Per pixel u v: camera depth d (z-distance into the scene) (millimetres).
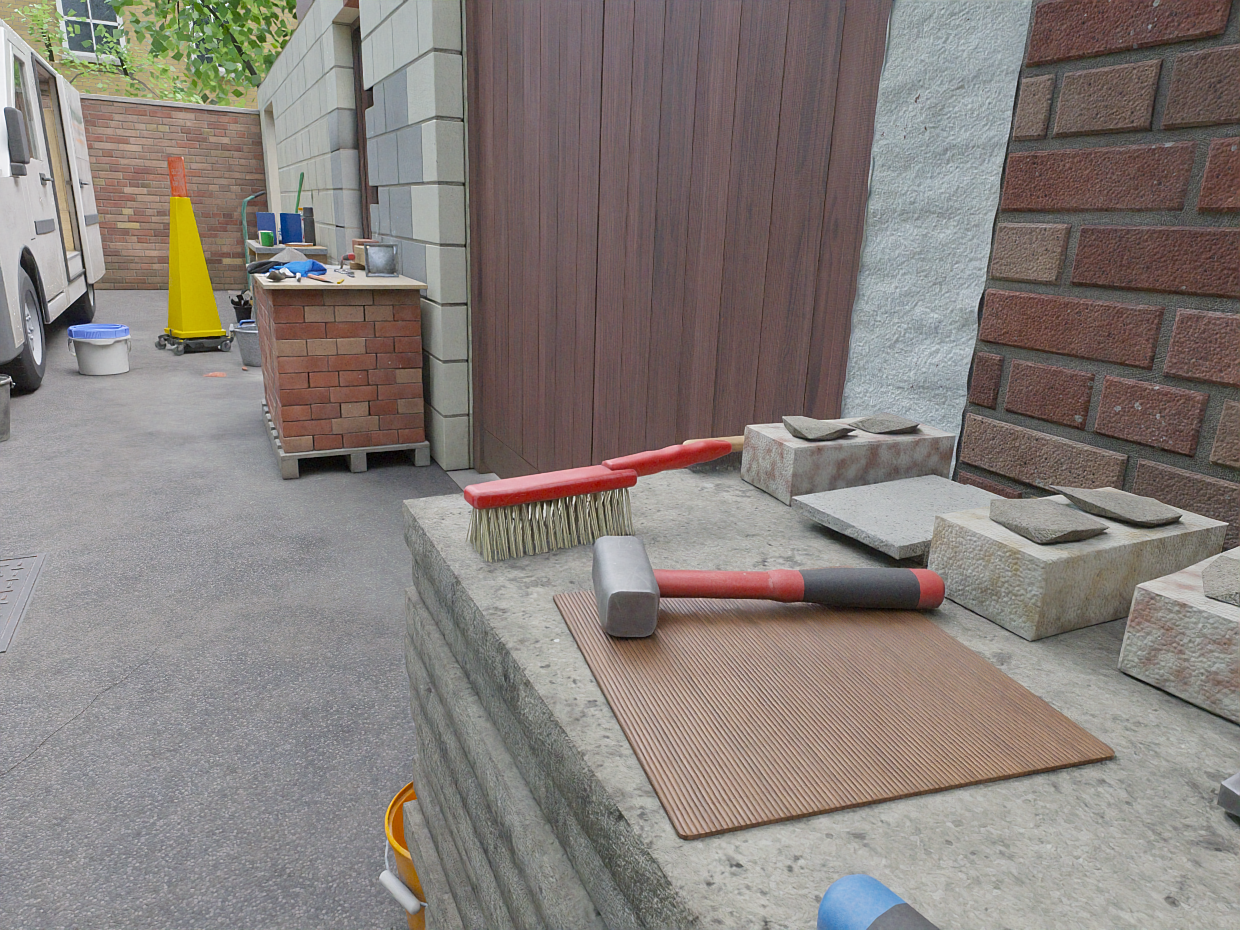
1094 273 872
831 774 451
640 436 2127
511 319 2941
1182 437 810
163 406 4376
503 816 603
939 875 389
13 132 4364
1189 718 524
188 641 2061
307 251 5694
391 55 3597
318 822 1473
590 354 2358
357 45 4880
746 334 1668
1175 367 809
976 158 993
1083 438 904
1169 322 815
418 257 3517
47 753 1635
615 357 2215
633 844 410
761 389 1641
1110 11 836
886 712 510
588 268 2316
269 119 9350
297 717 1772
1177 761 482
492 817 639
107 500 2998
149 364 5444
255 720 1757
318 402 3281
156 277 9776
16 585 2330
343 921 1272
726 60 1645
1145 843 416
